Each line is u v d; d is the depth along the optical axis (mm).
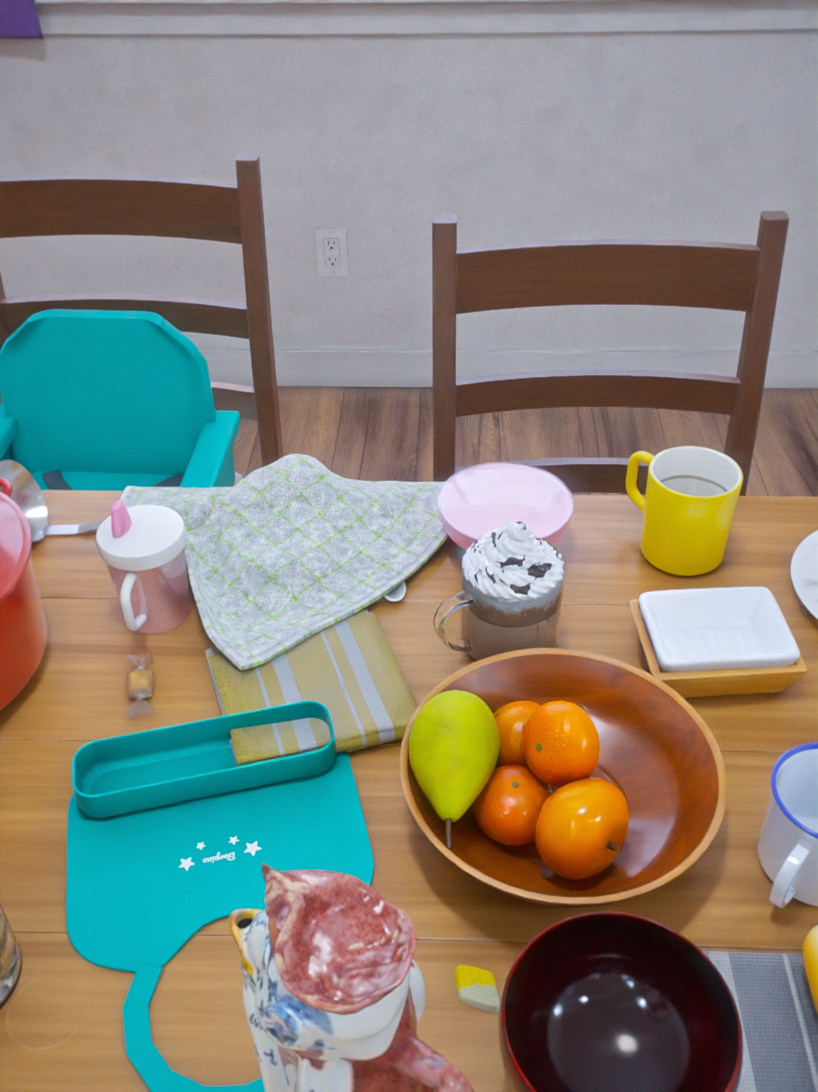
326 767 849
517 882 757
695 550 1008
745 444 1351
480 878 715
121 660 960
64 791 851
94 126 2386
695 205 2449
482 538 913
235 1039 699
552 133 2360
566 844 731
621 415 2637
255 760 848
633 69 2275
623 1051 672
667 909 765
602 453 2515
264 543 1031
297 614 992
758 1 2177
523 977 667
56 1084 680
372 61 2281
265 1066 519
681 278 1276
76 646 975
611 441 2552
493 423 2619
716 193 2431
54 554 1074
